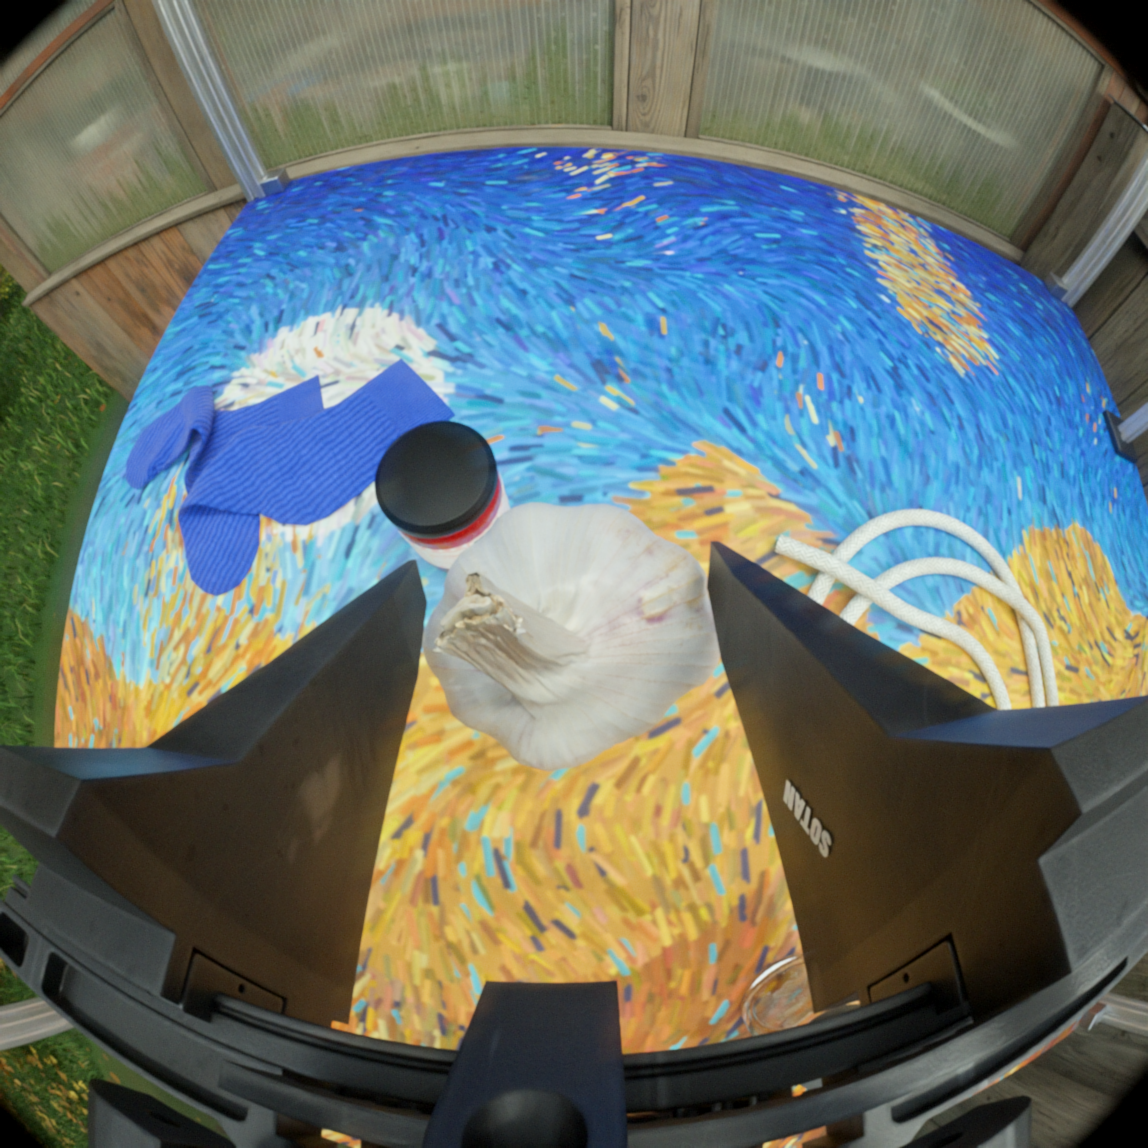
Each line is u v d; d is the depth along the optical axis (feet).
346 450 1.168
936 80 1.028
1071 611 1.013
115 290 2.531
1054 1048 0.840
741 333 1.241
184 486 1.189
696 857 0.934
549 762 0.327
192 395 1.191
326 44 1.259
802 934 0.203
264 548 1.130
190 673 1.058
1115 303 1.288
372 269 1.355
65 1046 2.225
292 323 1.315
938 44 0.794
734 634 0.276
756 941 0.875
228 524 1.129
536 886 0.931
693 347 1.229
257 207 1.543
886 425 1.165
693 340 1.236
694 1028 0.823
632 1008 0.847
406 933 0.905
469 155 1.524
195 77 0.826
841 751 0.176
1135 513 1.082
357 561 1.112
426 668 1.049
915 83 1.116
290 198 1.533
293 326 1.311
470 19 1.257
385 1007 0.852
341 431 1.180
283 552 1.125
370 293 1.325
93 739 1.013
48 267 2.045
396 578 0.296
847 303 1.277
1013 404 1.189
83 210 1.714
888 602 0.980
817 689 0.193
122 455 1.239
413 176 1.500
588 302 1.277
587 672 0.284
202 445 1.122
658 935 0.893
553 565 0.308
